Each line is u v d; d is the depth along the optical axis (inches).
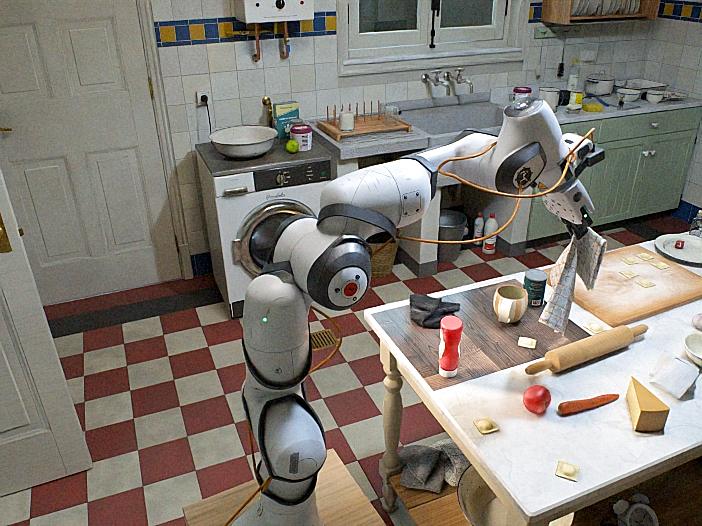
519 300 63.84
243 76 126.42
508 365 59.22
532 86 155.16
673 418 52.09
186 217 135.35
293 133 118.07
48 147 117.77
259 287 36.55
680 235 83.66
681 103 148.88
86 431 96.65
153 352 115.86
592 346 58.64
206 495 84.99
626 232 161.60
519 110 40.64
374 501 83.76
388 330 65.00
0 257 70.48
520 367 58.99
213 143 114.61
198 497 84.67
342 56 132.49
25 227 122.72
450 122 143.29
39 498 84.48
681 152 157.18
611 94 155.84
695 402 53.87
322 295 34.79
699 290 70.07
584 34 155.79
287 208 116.68
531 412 53.22
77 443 86.22
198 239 138.88
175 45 118.42
